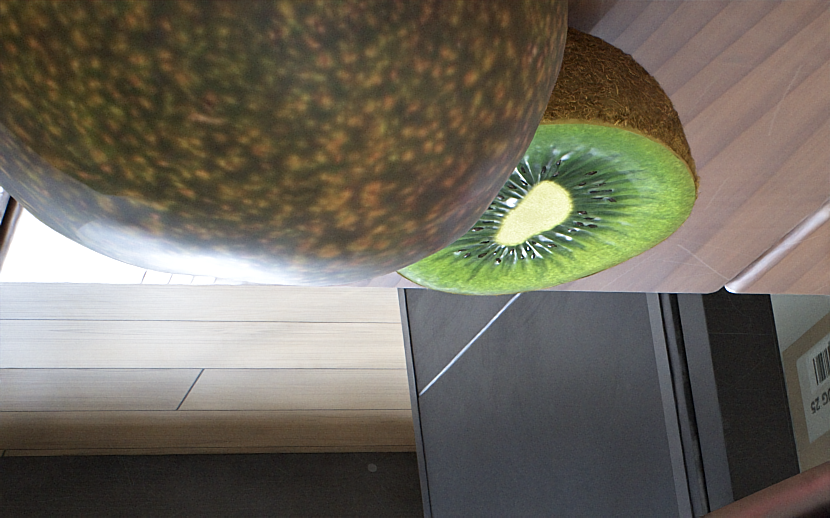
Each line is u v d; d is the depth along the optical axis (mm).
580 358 1912
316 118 218
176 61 211
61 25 211
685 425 1716
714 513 70
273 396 2905
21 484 3026
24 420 2880
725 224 459
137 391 2815
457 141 229
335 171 224
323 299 2557
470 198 238
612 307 1844
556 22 237
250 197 224
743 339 1688
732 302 1694
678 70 381
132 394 2825
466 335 2187
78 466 3063
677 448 1728
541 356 1998
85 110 216
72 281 447
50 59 213
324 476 3190
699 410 1696
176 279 453
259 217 226
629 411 1816
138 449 3075
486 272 369
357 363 2809
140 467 3095
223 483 3132
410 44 219
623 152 337
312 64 215
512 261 367
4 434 2930
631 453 1815
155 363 2713
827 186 444
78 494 3051
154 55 211
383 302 2591
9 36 213
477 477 2167
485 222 353
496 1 224
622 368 1827
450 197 235
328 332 2675
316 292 2530
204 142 218
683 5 357
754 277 495
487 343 2131
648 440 1782
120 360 2686
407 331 2360
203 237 229
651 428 1776
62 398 2807
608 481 1861
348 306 2591
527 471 2039
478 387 2158
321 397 2935
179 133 217
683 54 375
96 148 219
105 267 442
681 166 344
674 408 1731
